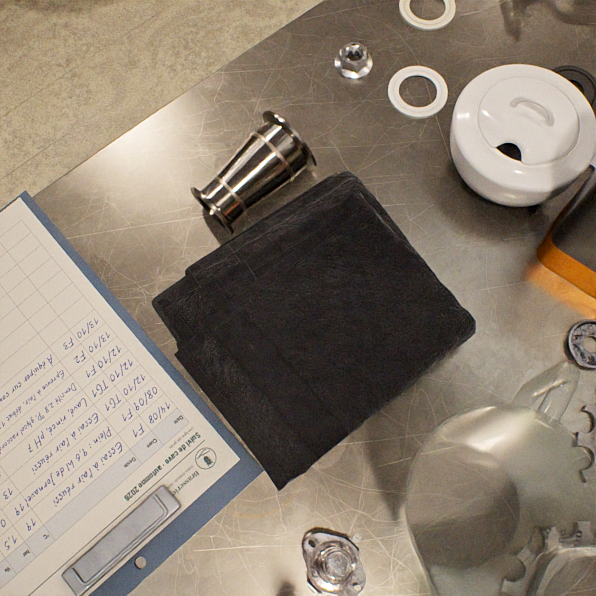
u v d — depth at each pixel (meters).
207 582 0.501
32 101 1.681
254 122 0.616
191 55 1.705
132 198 0.597
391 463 0.523
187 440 0.530
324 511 0.514
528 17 0.642
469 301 0.560
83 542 0.509
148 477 0.522
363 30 0.642
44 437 0.534
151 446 0.529
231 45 1.710
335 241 0.545
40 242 0.584
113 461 0.527
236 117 0.618
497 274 0.566
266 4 1.745
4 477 0.525
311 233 0.552
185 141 0.613
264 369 0.516
